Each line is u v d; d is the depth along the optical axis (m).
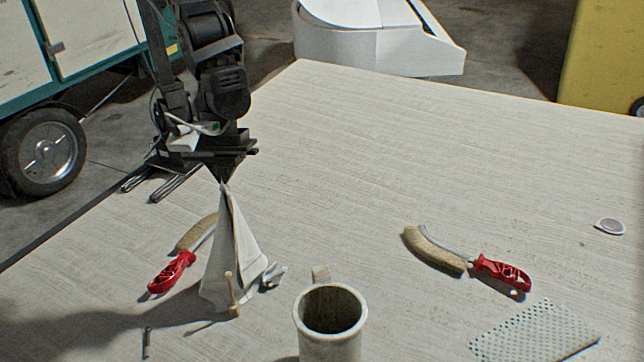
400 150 1.348
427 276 0.973
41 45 2.268
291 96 1.631
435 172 1.260
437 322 0.884
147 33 1.094
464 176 1.243
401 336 0.862
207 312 0.914
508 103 1.555
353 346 0.666
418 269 0.989
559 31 4.382
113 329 0.888
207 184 1.240
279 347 0.849
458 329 0.871
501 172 1.254
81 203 2.530
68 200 2.553
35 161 2.459
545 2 5.066
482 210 1.134
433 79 3.646
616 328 0.867
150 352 0.847
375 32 2.075
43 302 0.943
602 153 1.313
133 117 3.269
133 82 3.717
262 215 1.137
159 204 1.179
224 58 0.730
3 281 0.990
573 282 0.954
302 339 0.670
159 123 1.201
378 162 1.303
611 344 0.842
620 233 1.062
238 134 0.824
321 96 1.626
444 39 2.314
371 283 0.962
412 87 1.665
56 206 2.515
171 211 1.156
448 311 0.903
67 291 0.964
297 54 2.366
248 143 0.788
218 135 0.766
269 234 1.083
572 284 0.950
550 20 4.622
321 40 2.143
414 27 2.074
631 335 0.856
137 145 2.980
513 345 0.839
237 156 0.781
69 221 1.140
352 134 1.424
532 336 0.853
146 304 0.933
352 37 2.084
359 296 0.685
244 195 1.200
